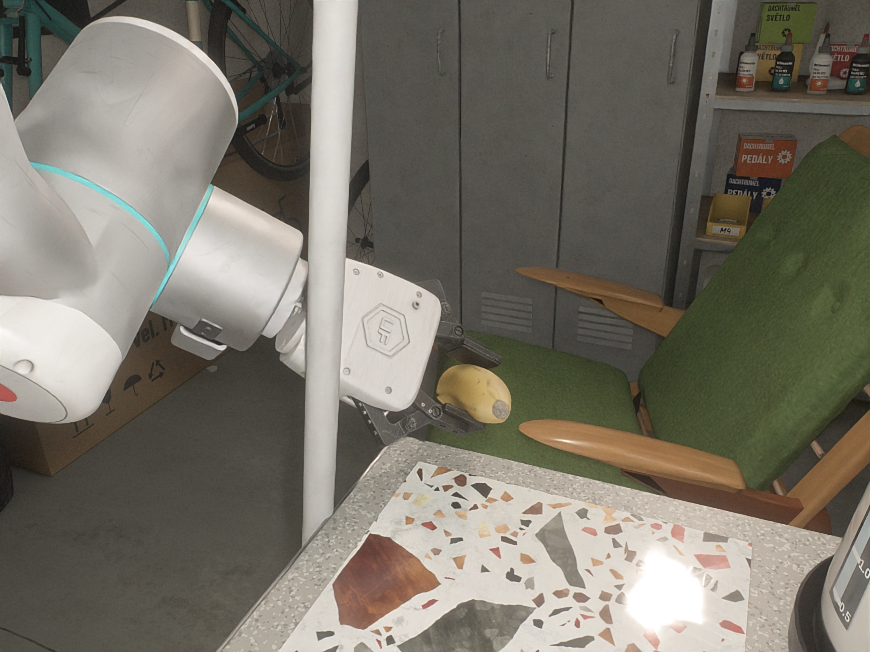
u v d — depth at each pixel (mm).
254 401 2320
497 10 1916
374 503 570
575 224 2070
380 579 498
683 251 2078
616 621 462
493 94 2011
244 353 2607
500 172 2095
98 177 358
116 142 369
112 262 353
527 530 537
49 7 1591
